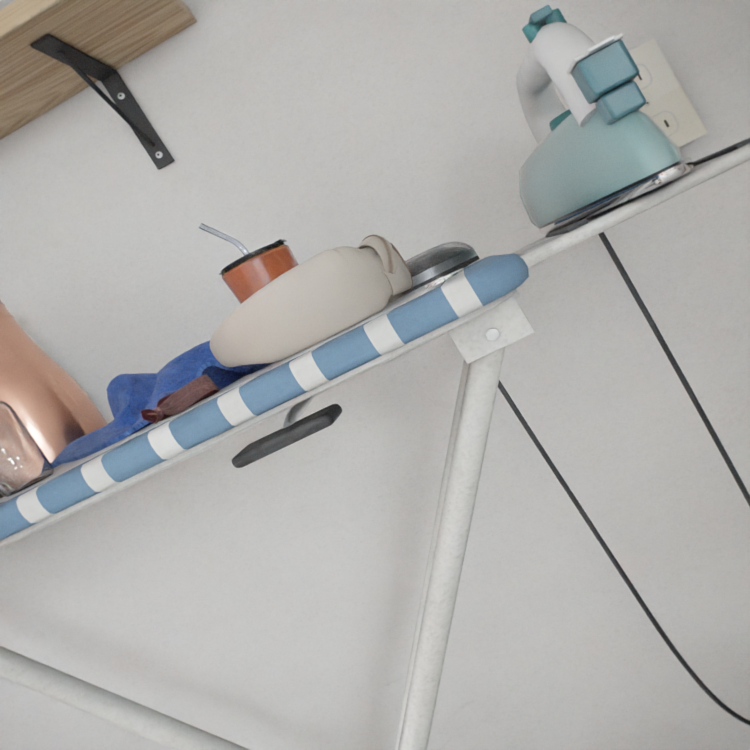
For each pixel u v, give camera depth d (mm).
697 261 811
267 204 851
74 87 833
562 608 895
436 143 820
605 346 837
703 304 818
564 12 784
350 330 482
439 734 940
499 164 817
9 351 717
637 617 886
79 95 854
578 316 835
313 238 852
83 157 865
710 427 745
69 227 881
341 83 820
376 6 803
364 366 451
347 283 506
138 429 641
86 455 600
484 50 799
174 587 946
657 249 814
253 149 843
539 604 897
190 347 890
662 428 846
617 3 777
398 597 915
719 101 782
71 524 946
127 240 876
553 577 889
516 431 865
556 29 489
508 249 831
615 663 899
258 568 929
